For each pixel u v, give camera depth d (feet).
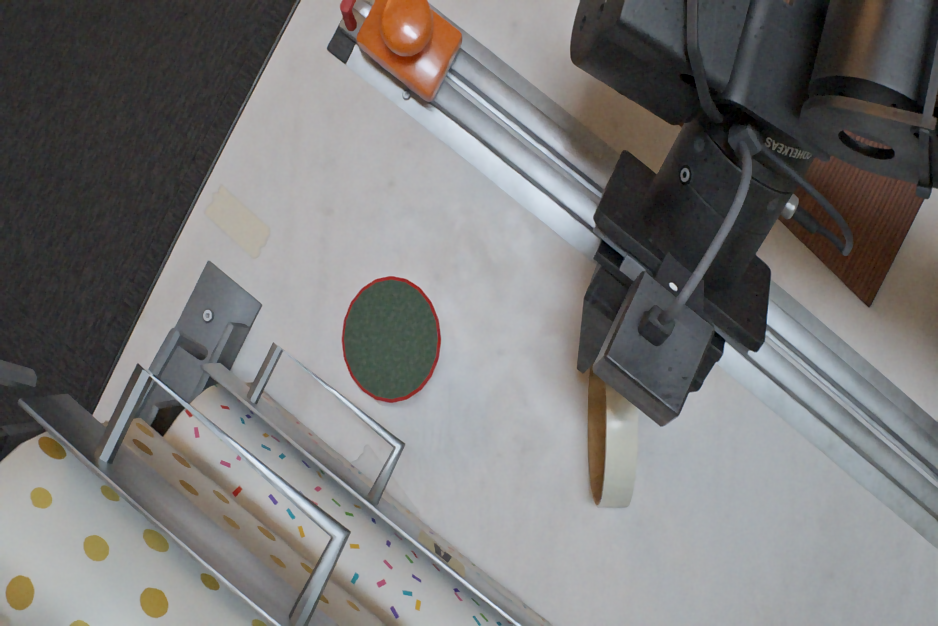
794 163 1.387
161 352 1.409
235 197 2.007
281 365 1.996
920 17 1.070
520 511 1.986
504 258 2.003
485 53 2.012
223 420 1.561
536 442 1.990
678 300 1.243
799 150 1.373
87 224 5.003
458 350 1.997
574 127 2.006
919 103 1.069
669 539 1.984
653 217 1.518
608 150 2.006
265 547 1.209
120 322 4.985
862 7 1.102
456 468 1.989
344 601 1.250
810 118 1.168
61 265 4.995
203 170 5.012
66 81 5.029
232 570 0.967
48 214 5.005
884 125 1.076
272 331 1.998
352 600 1.281
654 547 1.983
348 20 1.899
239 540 1.157
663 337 1.333
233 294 1.984
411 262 2.003
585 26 1.377
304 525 1.505
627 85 1.353
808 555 1.982
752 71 1.276
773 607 1.979
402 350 1.870
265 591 0.983
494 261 2.003
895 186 1.999
